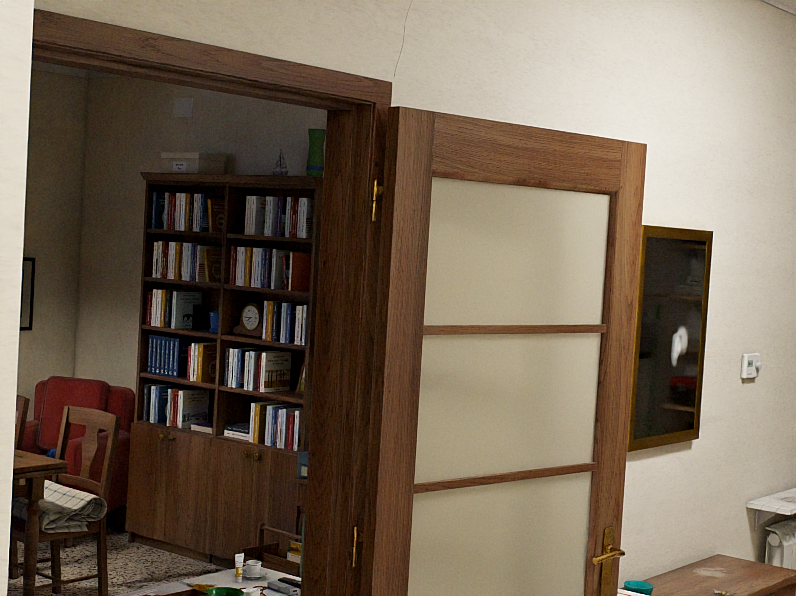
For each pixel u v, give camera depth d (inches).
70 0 90.52
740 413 182.83
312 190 271.90
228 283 279.30
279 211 269.50
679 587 160.09
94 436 247.72
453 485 123.18
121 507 309.51
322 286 119.31
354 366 117.64
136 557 284.10
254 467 271.20
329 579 119.26
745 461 185.37
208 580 202.51
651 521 164.24
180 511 284.95
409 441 118.44
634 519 160.68
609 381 138.06
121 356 316.73
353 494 117.96
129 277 314.92
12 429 44.81
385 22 116.89
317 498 119.69
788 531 190.92
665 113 159.15
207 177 279.23
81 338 326.03
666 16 157.51
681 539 171.24
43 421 307.84
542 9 136.44
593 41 144.85
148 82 310.67
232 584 201.03
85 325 325.07
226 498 276.25
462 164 120.53
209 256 284.69
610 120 149.02
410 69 120.15
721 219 173.50
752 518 188.76
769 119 183.08
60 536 235.25
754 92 178.56
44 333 319.88
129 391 308.13
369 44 115.41
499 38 130.79
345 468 118.30
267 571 209.84
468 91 127.39
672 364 163.50
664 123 159.14
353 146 117.40
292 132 282.22
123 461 304.86
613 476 139.74
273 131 285.67
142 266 293.97
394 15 117.79
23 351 315.54
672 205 162.36
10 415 44.71
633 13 151.27
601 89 146.96
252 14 104.09
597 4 144.92
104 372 320.62
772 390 191.01
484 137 122.27
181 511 284.76
